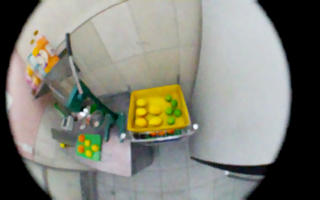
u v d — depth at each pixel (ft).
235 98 0.666
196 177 2.340
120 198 2.124
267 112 0.206
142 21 1.003
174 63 1.666
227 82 0.784
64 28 0.734
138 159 1.821
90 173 2.931
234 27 0.370
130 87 1.993
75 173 2.050
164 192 2.222
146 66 1.707
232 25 0.380
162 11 0.873
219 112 1.045
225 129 0.868
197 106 2.022
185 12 0.849
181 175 2.635
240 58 0.471
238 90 0.602
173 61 1.627
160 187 2.447
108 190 2.452
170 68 1.768
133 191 2.441
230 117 0.770
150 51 1.444
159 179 2.742
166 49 1.418
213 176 2.031
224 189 1.199
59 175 1.136
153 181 2.721
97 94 2.326
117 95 2.226
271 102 0.167
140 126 1.555
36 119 1.158
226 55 0.674
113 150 1.615
